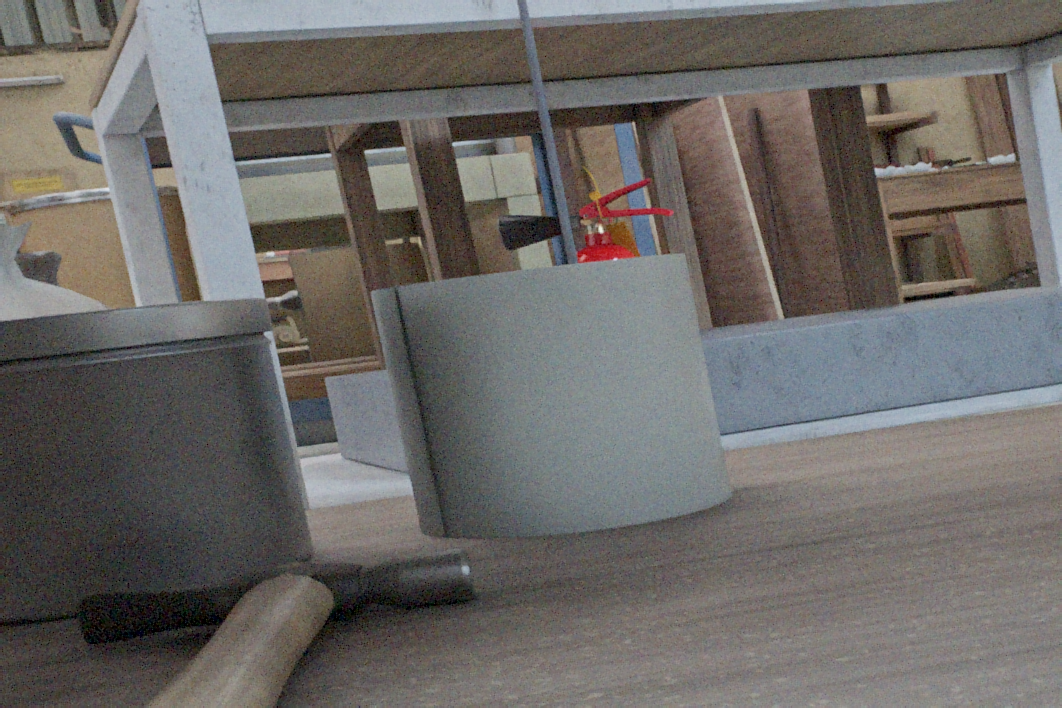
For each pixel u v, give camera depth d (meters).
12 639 0.380
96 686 0.314
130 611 0.353
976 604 0.294
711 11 1.146
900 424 1.208
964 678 0.244
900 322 1.284
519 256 3.330
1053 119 1.760
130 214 1.426
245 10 1.024
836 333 1.265
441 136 1.626
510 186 3.320
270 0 1.029
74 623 0.392
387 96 1.507
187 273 4.398
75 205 4.289
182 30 1.009
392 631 0.332
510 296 0.438
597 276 0.441
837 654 0.268
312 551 0.454
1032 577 0.313
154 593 0.354
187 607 0.351
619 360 0.443
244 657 0.264
